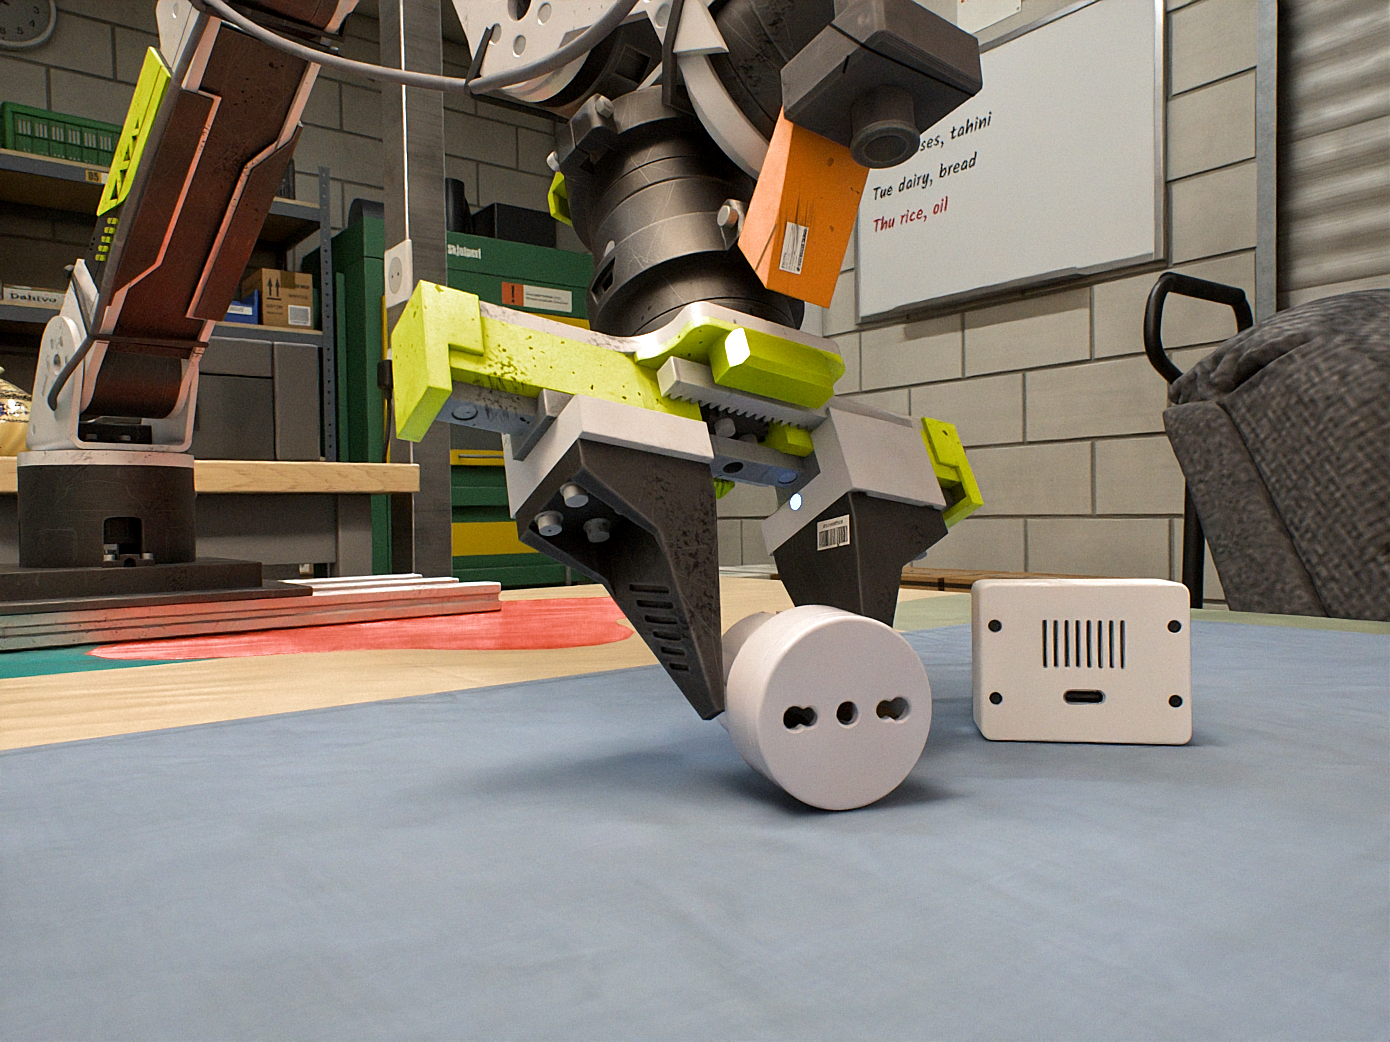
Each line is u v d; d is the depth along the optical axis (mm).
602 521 254
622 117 313
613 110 310
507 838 214
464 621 652
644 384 269
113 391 600
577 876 191
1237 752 280
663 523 239
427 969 154
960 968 151
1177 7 2432
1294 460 1047
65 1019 141
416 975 152
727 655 255
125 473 602
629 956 157
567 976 150
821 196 269
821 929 166
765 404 279
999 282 2816
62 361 593
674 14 288
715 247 283
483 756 286
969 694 369
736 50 284
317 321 3871
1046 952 156
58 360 604
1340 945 159
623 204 305
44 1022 141
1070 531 2669
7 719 358
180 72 483
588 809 234
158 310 583
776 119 287
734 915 172
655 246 286
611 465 235
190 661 492
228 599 593
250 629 614
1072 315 2655
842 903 176
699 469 251
